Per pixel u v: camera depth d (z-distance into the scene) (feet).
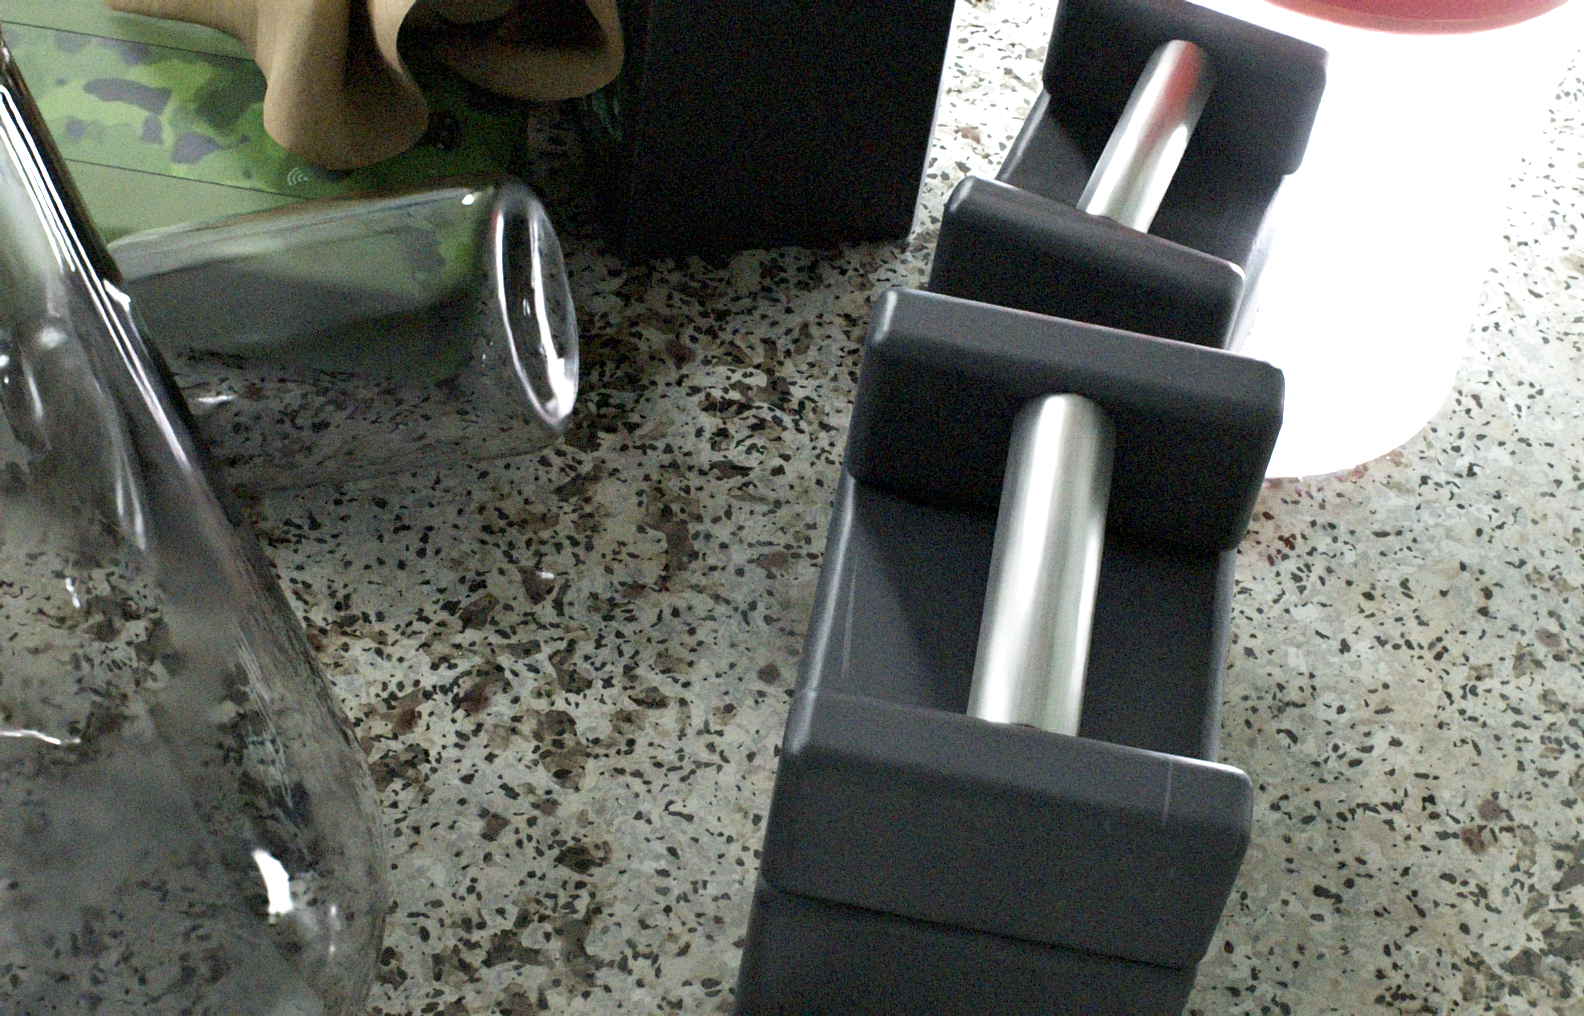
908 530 2.125
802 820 1.848
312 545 2.287
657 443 2.391
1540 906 2.192
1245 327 2.445
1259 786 2.236
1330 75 2.388
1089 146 2.459
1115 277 2.216
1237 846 1.808
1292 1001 2.117
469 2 2.332
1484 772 2.267
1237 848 1.809
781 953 1.955
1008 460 2.034
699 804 2.173
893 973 1.952
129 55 2.450
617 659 2.249
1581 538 2.432
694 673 2.248
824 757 1.813
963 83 2.707
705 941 2.098
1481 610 2.371
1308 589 2.366
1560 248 2.655
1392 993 2.129
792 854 1.875
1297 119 2.406
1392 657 2.330
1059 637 1.904
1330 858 2.200
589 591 2.287
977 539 2.126
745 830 2.162
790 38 2.371
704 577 2.308
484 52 2.437
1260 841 2.204
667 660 2.253
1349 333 2.555
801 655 2.137
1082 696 1.909
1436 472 2.462
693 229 2.504
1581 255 2.652
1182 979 1.916
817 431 2.417
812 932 1.933
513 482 2.349
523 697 2.217
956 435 2.087
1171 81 2.356
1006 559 1.954
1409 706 2.300
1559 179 2.715
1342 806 2.232
